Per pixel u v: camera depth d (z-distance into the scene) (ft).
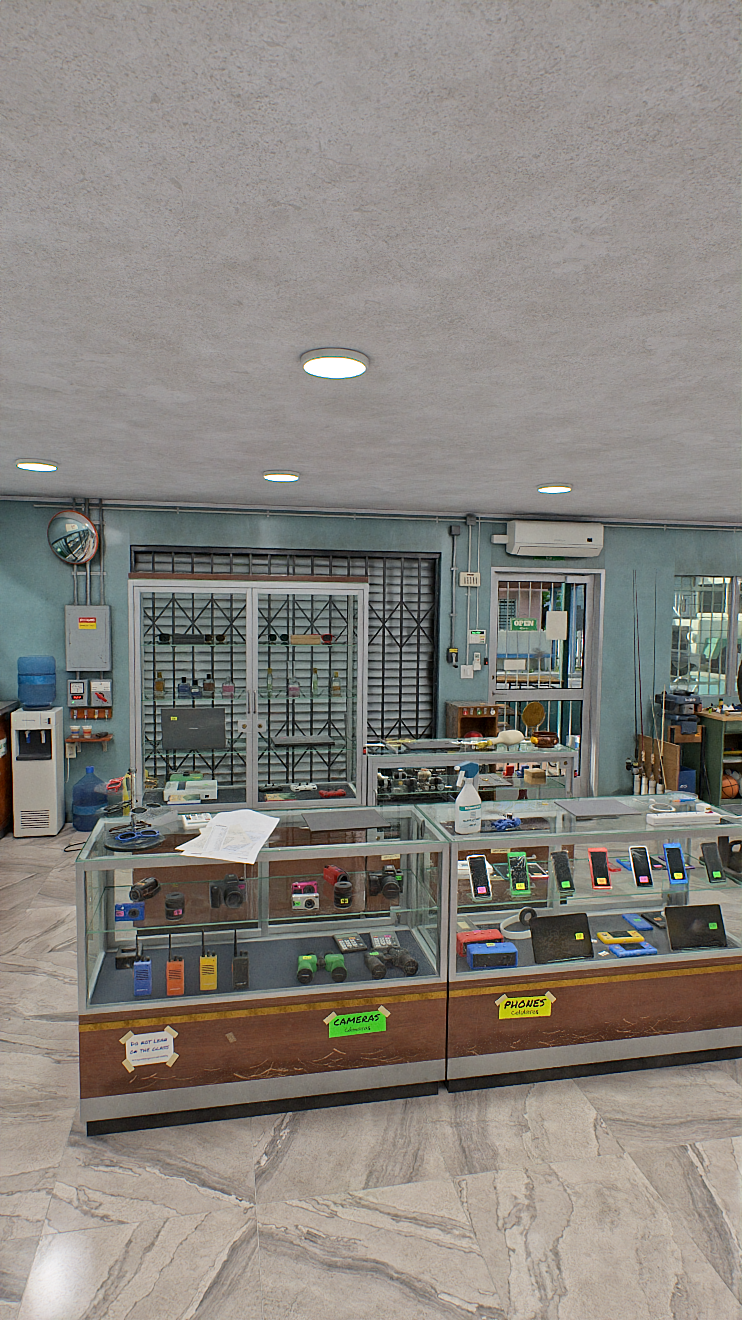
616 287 6.317
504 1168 7.705
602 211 5.115
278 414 10.609
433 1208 7.182
